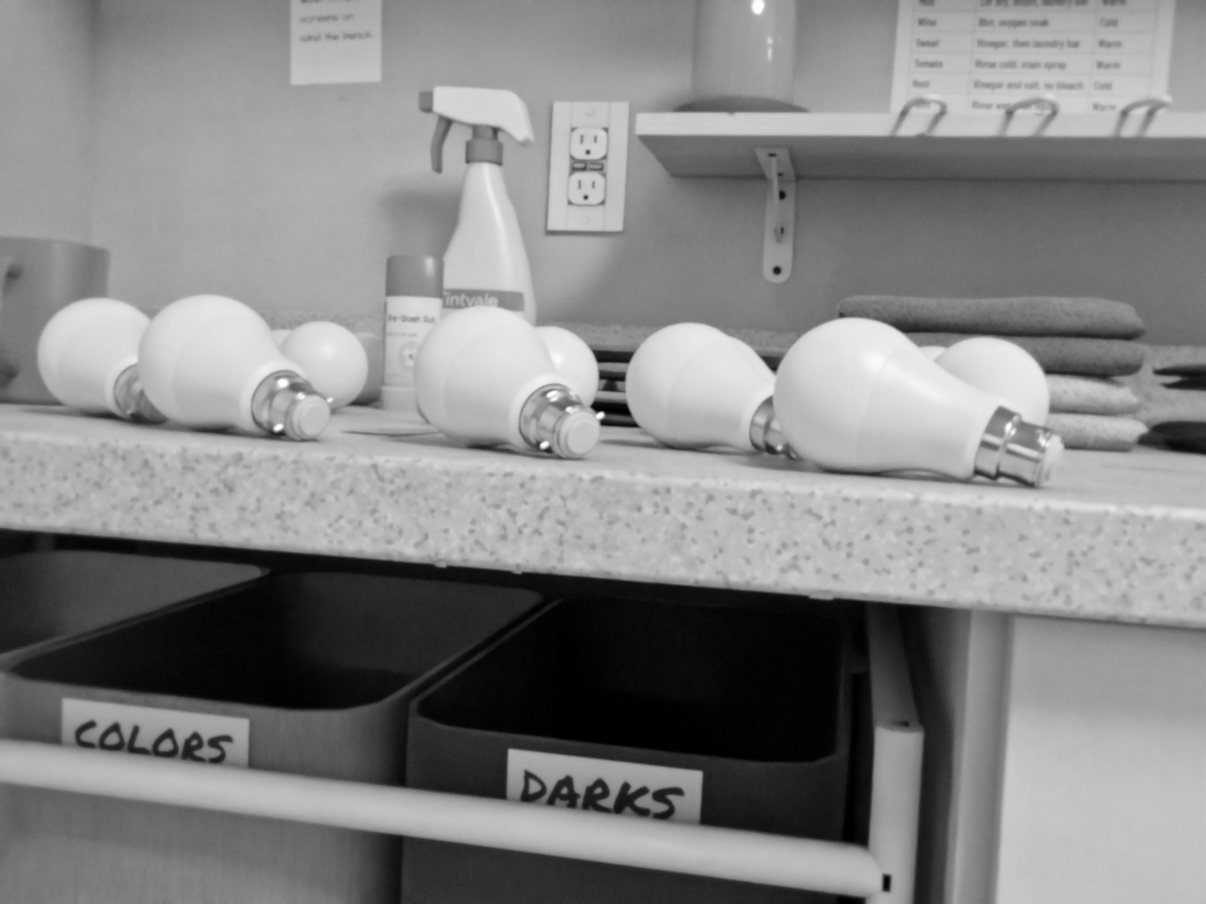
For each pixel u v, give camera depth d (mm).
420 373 491
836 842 481
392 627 902
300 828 549
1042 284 991
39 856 577
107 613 952
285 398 478
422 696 578
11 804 582
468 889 531
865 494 393
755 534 400
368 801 512
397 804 509
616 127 1054
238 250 1141
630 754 510
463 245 985
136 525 449
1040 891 411
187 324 501
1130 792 404
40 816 575
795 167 974
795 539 397
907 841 465
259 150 1131
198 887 556
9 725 581
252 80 1130
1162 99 747
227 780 526
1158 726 401
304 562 1141
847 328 441
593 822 493
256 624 851
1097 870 407
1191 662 398
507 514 418
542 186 1076
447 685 609
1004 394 523
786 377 446
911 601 392
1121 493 421
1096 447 777
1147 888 404
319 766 547
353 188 1114
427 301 885
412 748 543
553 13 1066
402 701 581
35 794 575
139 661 712
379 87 1104
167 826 557
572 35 1064
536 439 458
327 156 1117
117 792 537
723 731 853
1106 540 377
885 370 429
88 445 452
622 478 409
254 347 499
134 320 597
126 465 448
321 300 1125
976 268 1001
